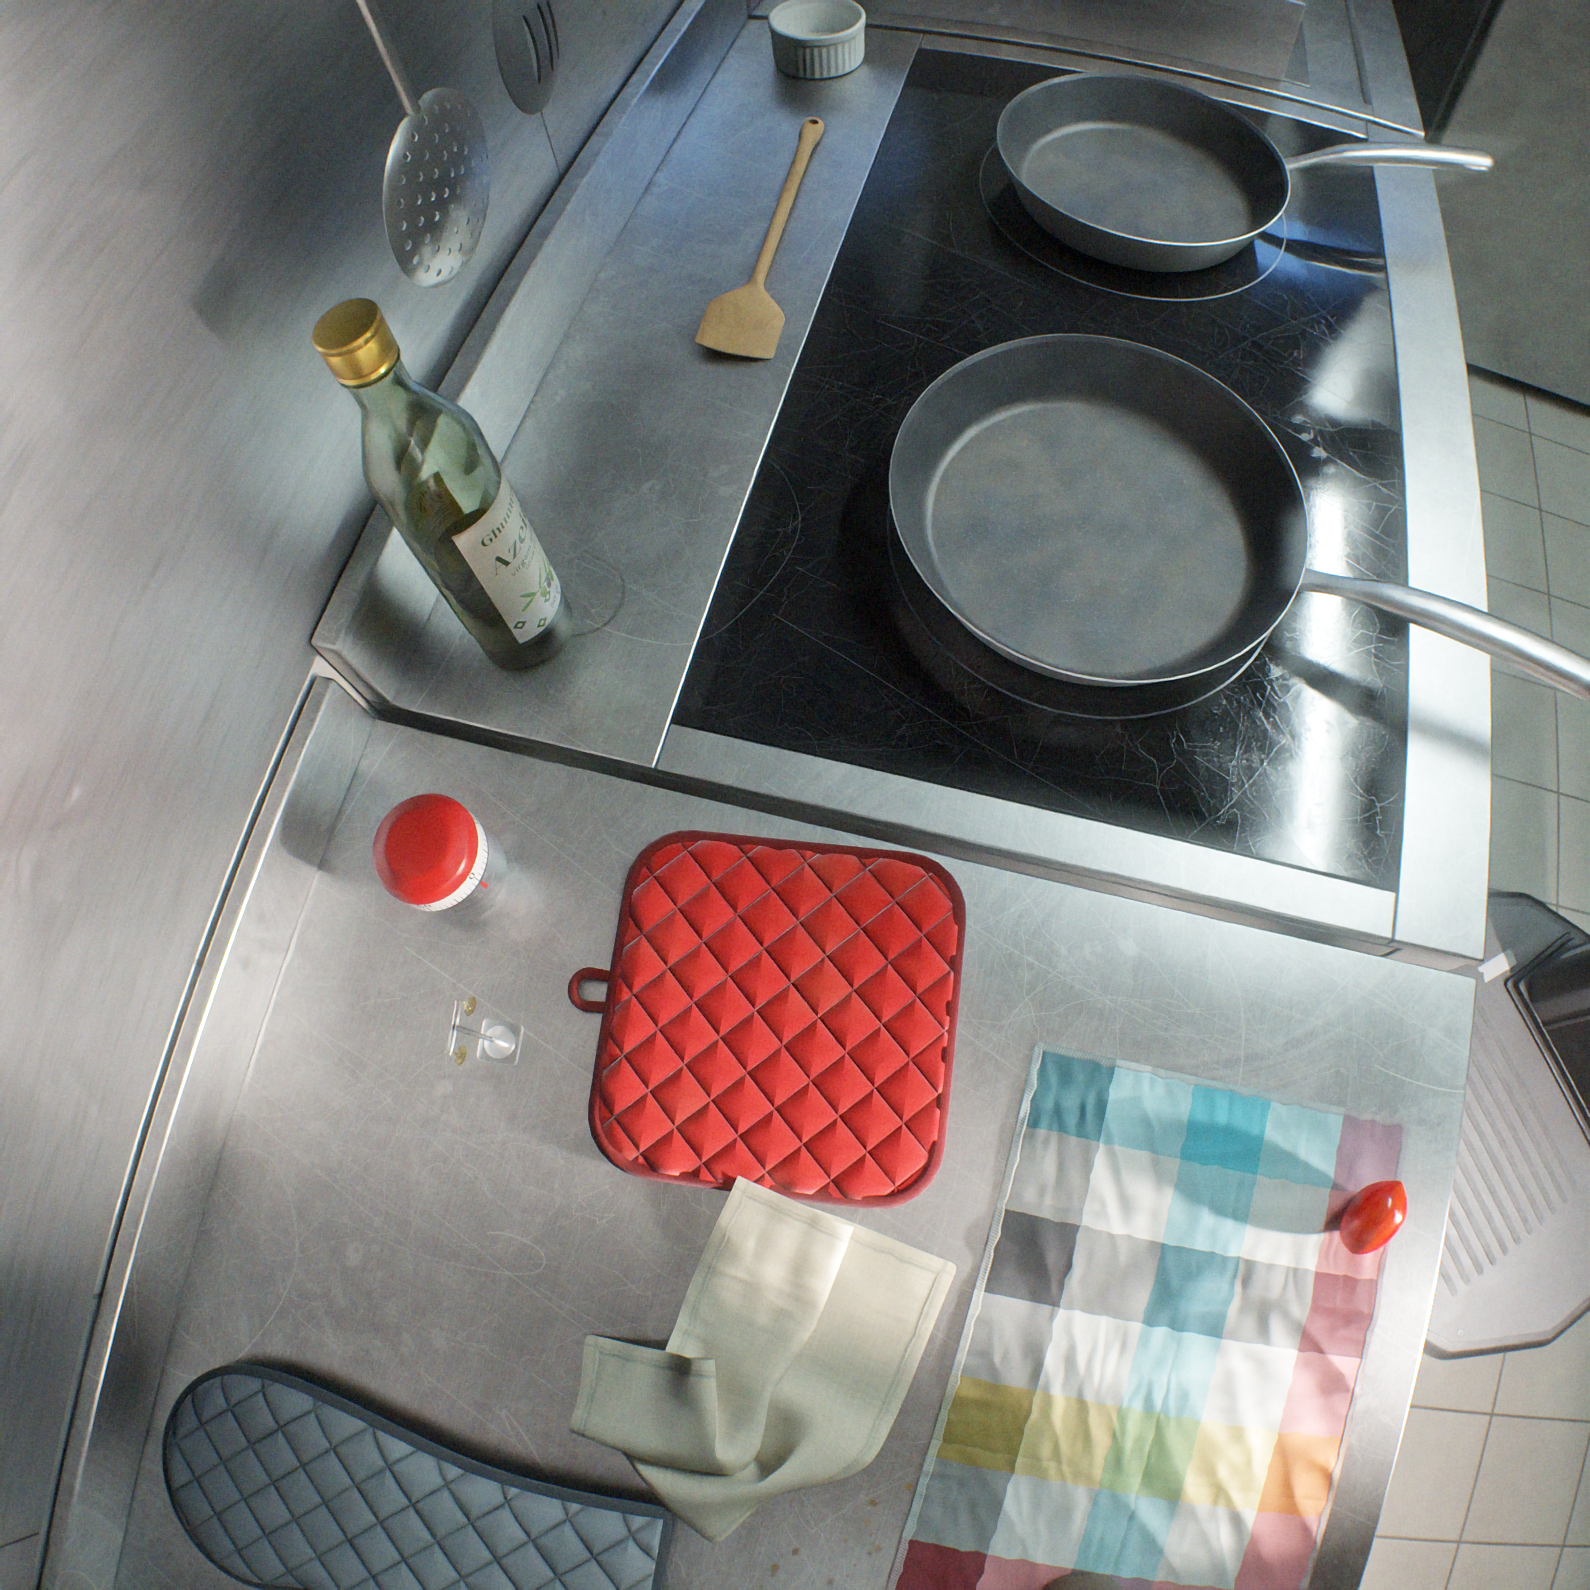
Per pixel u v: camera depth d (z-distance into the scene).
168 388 0.390
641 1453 0.441
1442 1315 0.983
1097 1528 0.430
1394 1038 0.504
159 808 0.453
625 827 0.579
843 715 0.592
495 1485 0.442
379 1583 0.417
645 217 0.757
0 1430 0.369
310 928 0.572
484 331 0.618
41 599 0.353
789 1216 0.491
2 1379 0.373
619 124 0.690
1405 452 0.633
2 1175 0.374
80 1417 0.422
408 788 0.597
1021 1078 0.516
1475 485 0.620
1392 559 0.604
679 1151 0.505
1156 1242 0.479
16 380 0.309
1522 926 1.131
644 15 0.703
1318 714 0.571
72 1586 0.398
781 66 0.815
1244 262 0.702
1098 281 0.700
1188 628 0.591
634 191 0.750
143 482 0.392
